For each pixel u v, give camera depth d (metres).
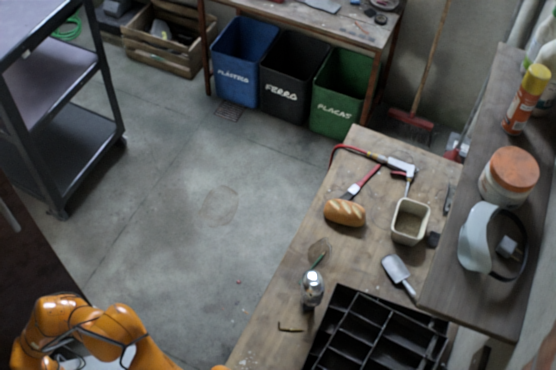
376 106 3.094
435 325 1.454
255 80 2.860
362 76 2.931
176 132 2.923
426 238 1.625
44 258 1.763
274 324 1.450
